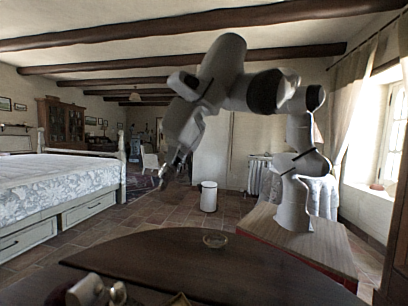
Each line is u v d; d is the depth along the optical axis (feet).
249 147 9.414
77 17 6.491
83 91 17.095
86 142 16.935
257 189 8.934
